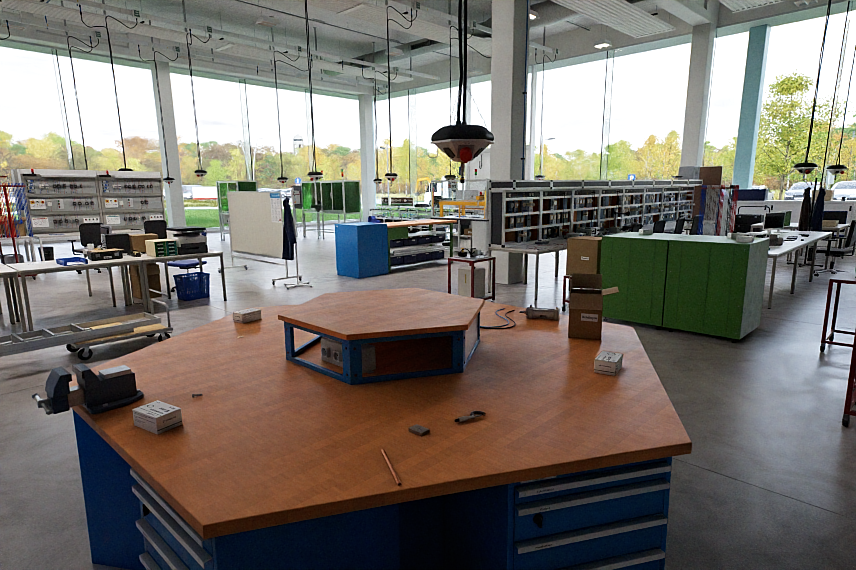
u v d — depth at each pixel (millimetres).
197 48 19128
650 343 5777
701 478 3139
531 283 9379
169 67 18987
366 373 2360
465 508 2005
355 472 1544
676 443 1705
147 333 5742
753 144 16114
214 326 3197
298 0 12447
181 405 2040
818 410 4072
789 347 5611
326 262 12277
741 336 5719
